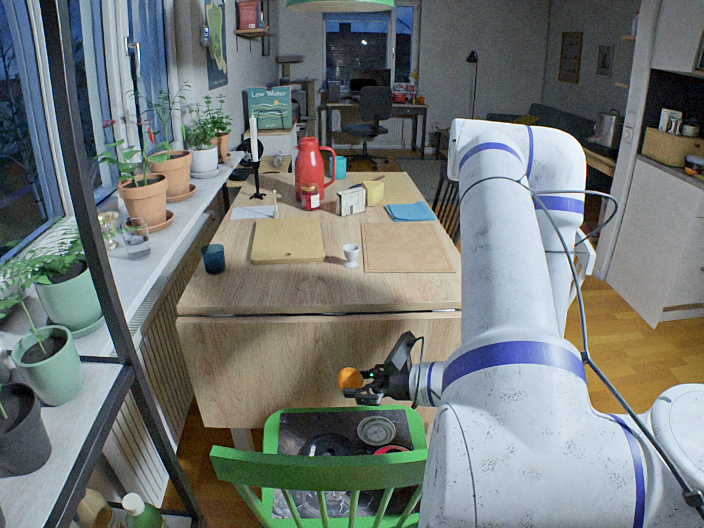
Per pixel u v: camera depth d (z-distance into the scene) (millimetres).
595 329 2110
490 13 5083
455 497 280
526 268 466
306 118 5212
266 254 1228
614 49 3825
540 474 280
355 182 1919
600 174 4061
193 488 1291
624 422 315
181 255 1499
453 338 1059
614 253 2479
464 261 539
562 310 715
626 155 2236
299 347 1045
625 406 318
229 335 1018
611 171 2502
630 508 254
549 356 358
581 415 324
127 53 1230
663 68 1834
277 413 1072
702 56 1595
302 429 1025
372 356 1071
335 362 1074
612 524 253
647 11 1832
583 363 382
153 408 544
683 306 2098
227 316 1021
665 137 1932
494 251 495
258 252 1239
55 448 361
